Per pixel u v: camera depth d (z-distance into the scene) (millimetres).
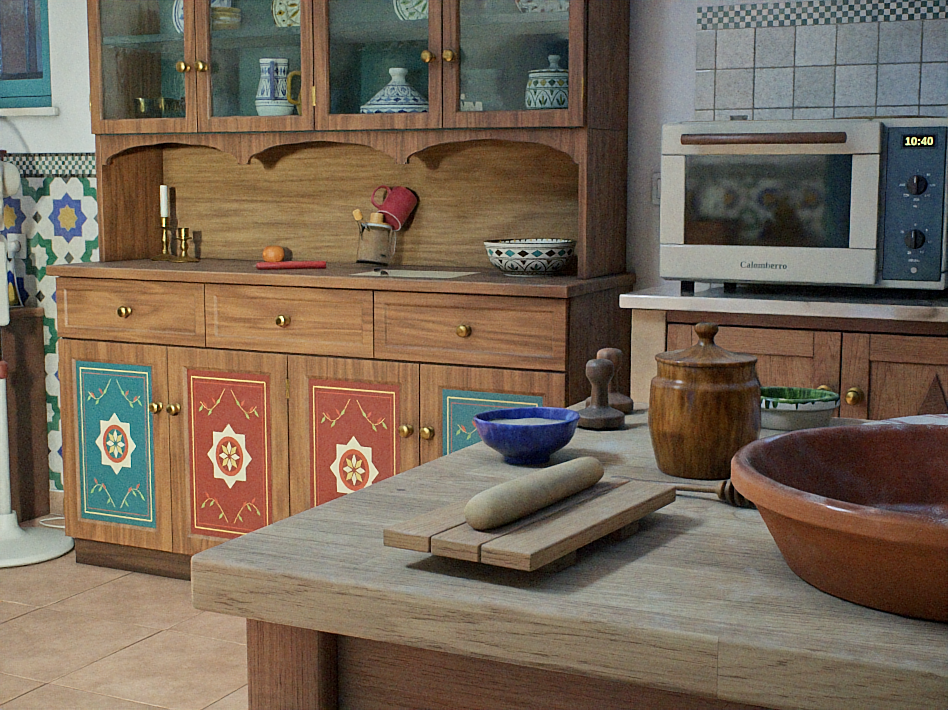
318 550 1075
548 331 3251
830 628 890
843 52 3314
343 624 1006
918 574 882
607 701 969
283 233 4074
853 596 934
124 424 3859
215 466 3735
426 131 3514
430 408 3410
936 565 871
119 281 3799
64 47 4374
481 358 3332
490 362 3322
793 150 2851
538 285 3220
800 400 1560
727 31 3432
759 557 1056
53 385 4555
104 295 3835
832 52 3326
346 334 3499
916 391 2755
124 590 3770
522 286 3237
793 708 863
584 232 3354
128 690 3035
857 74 3306
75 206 4425
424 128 3492
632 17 3539
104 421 3890
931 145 2759
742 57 3423
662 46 3513
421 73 3816
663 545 1090
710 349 1337
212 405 3715
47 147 4452
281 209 4067
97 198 4012
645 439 1530
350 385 3514
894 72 3268
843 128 2802
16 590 3766
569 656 927
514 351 3296
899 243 2810
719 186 2933
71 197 4428
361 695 1061
